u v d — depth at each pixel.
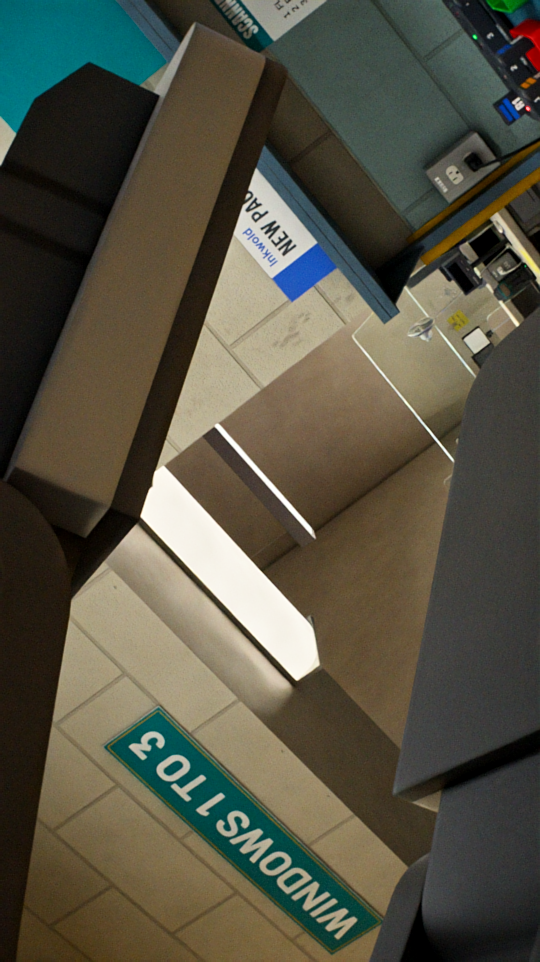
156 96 0.083
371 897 3.004
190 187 0.075
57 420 0.065
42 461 0.064
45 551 0.061
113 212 0.075
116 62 2.123
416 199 2.387
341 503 11.494
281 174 2.131
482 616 0.089
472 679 0.086
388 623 9.513
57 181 0.076
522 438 0.095
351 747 3.219
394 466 11.395
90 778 2.821
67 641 2.687
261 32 2.250
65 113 0.079
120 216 0.072
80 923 2.978
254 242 2.227
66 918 2.970
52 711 0.058
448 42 2.280
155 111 0.080
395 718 8.510
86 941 3.001
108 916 2.975
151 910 2.975
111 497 0.065
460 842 0.082
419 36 2.272
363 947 3.064
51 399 0.066
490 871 0.077
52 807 2.844
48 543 0.061
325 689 3.357
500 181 2.351
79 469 0.065
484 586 0.090
